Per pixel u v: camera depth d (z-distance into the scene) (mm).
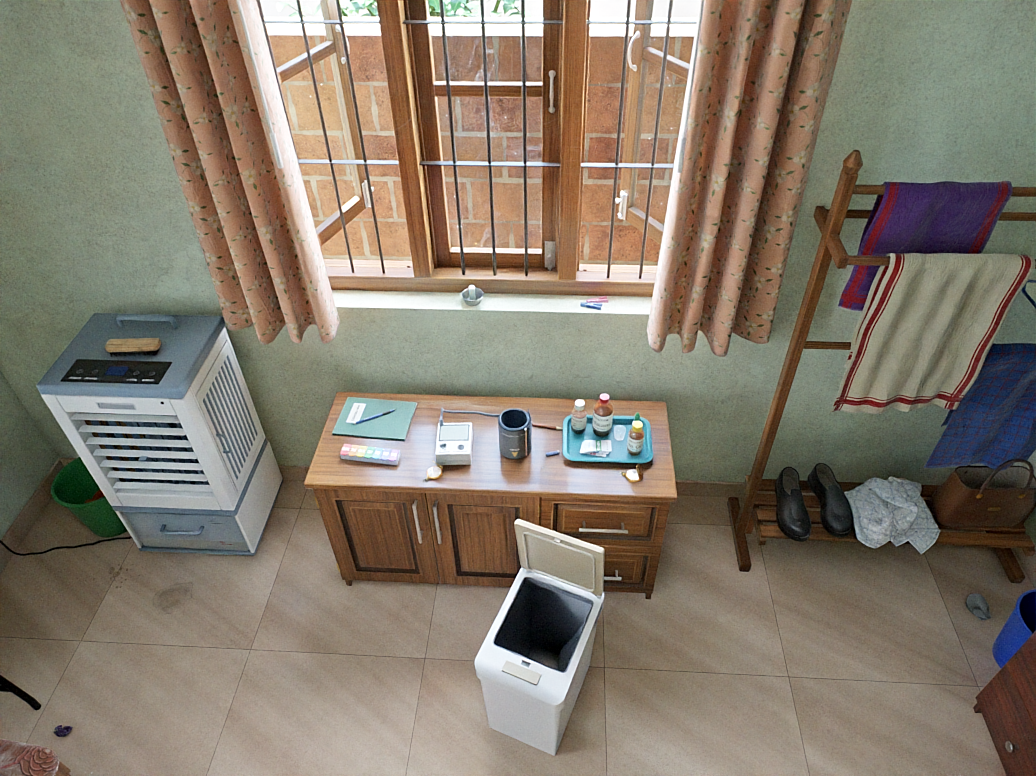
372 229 3141
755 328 2259
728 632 2516
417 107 2101
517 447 2246
